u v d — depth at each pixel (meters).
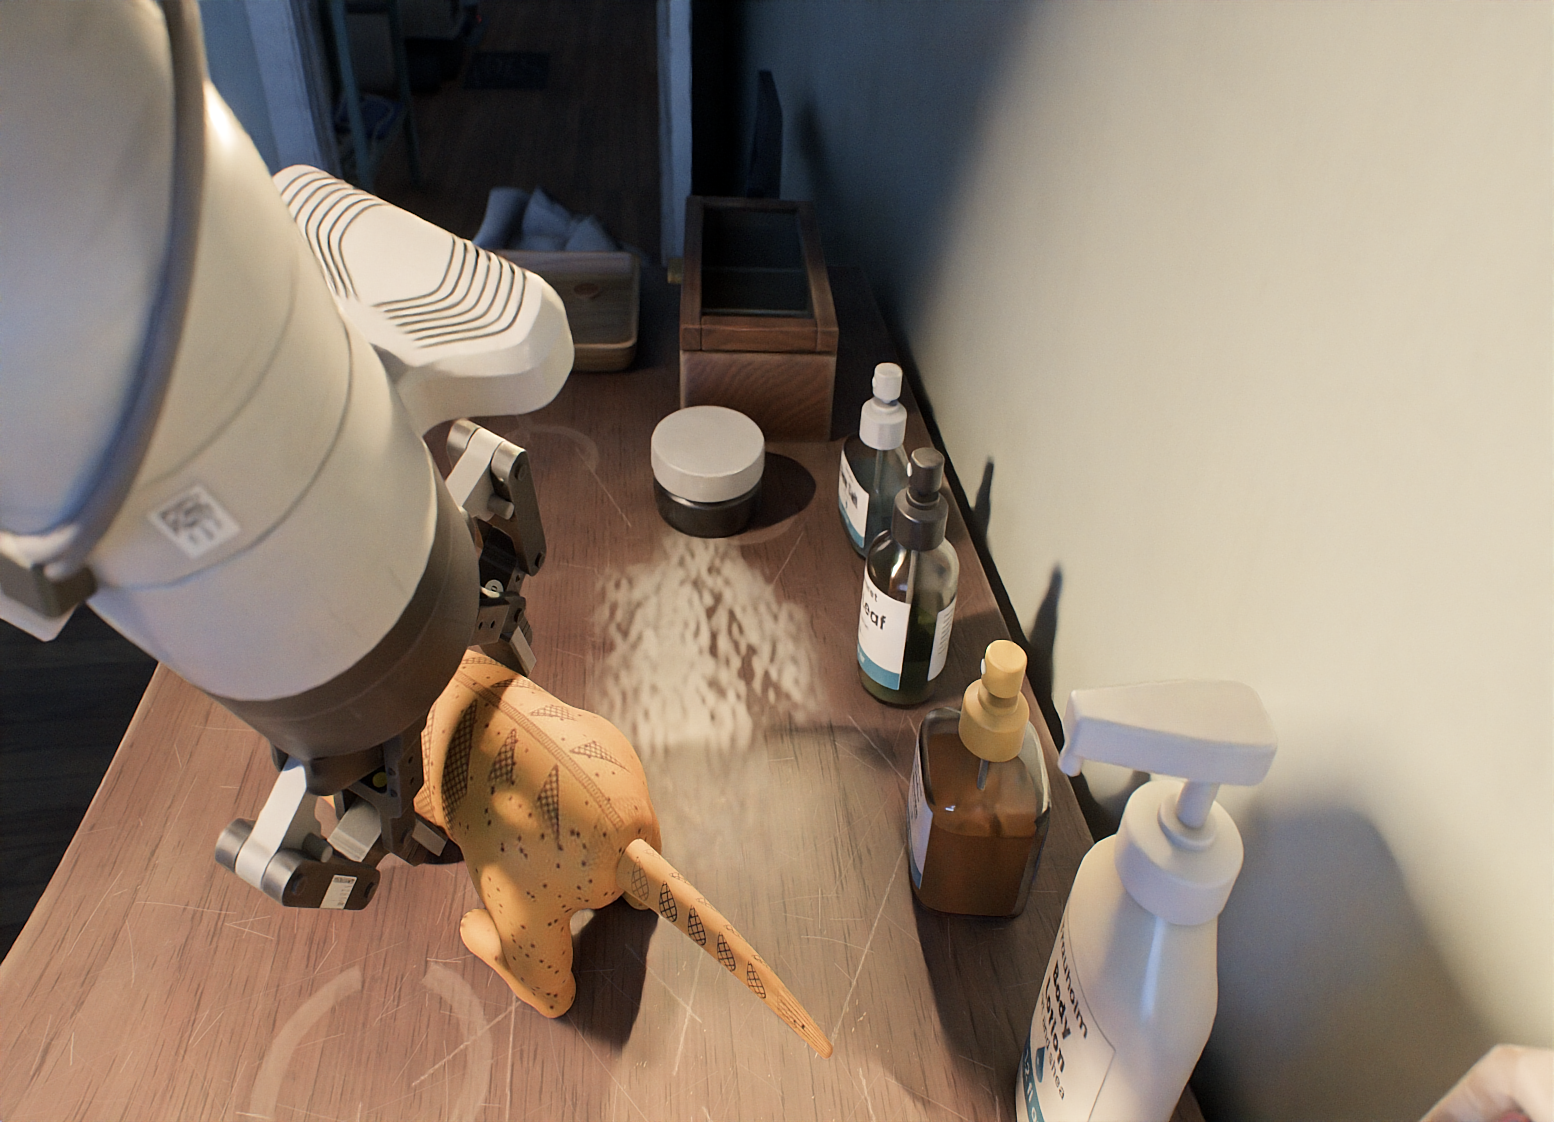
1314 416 0.324
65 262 0.137
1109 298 0.464
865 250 0.966
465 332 0.241
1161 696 0.251
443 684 0.268
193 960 0.387
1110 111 0.457
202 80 0.141
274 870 0.274
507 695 0.371
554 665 0.513
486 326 0.240
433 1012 0.377
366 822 0.331
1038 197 0.543
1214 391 0.381
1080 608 0.506
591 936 0.404
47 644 1.753
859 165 0.982
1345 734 0.313
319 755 0.263
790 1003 0.329
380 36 3.987
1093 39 0.472
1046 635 0.550
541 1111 0.354
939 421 0.738
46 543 0.160
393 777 0.308
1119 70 0.447
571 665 0.513
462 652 0.272
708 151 2.615
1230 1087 0.383
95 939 0.391
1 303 0.135
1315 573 0.326
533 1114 0.353
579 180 3.493
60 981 0.379
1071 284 0.505
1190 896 0.261
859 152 0.980
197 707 0.480
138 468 0.150
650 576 0.568
